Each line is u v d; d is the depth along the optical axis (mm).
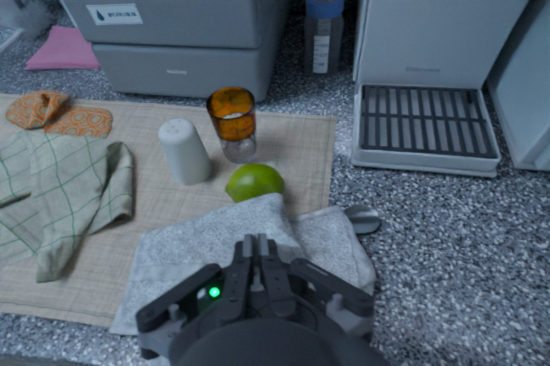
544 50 390
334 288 191
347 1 677
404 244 380
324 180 439
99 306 360
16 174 478
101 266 388
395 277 358
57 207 435
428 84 489
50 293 372
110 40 487
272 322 131
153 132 517
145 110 548
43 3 800
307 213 411
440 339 320
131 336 340
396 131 463
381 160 429
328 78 573
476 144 413
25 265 396
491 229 384
